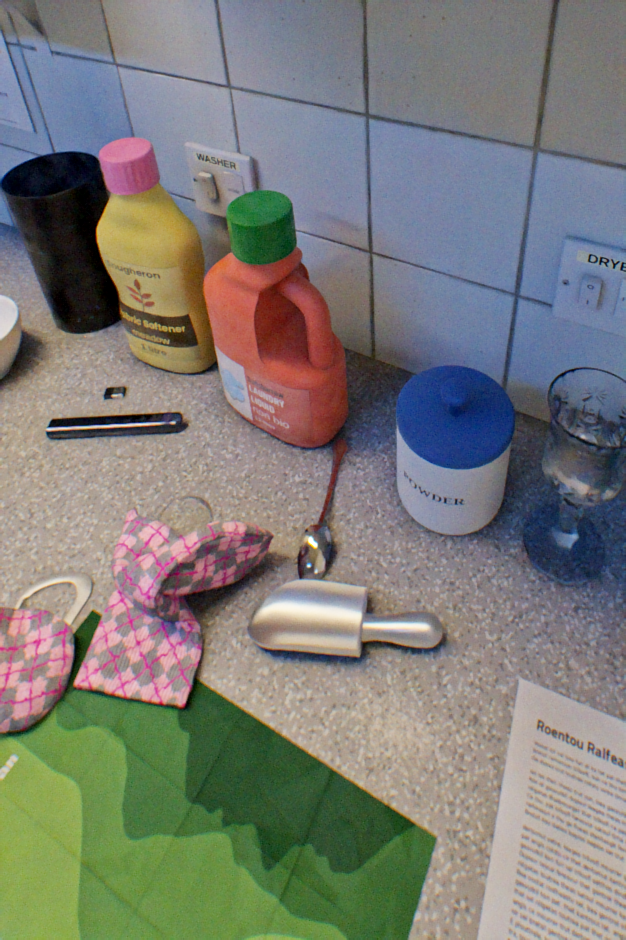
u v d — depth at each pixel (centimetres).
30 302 80.9
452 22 48.0
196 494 58.2
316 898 36.7
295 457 61.4
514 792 40.5
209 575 47.4
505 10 45.8
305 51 55.4
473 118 51.2
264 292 55.4
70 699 44.9
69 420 63.7
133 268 62.9
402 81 52.5
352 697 44.9
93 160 72.6
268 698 44.9
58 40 69.5
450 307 62.6
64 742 42.9
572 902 36.5
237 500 57.7
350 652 45.1
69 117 75.5
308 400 58.0
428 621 46.4
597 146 47.7
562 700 44.6
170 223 61.6
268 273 53.8
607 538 54.4
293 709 44.4
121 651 46.5
